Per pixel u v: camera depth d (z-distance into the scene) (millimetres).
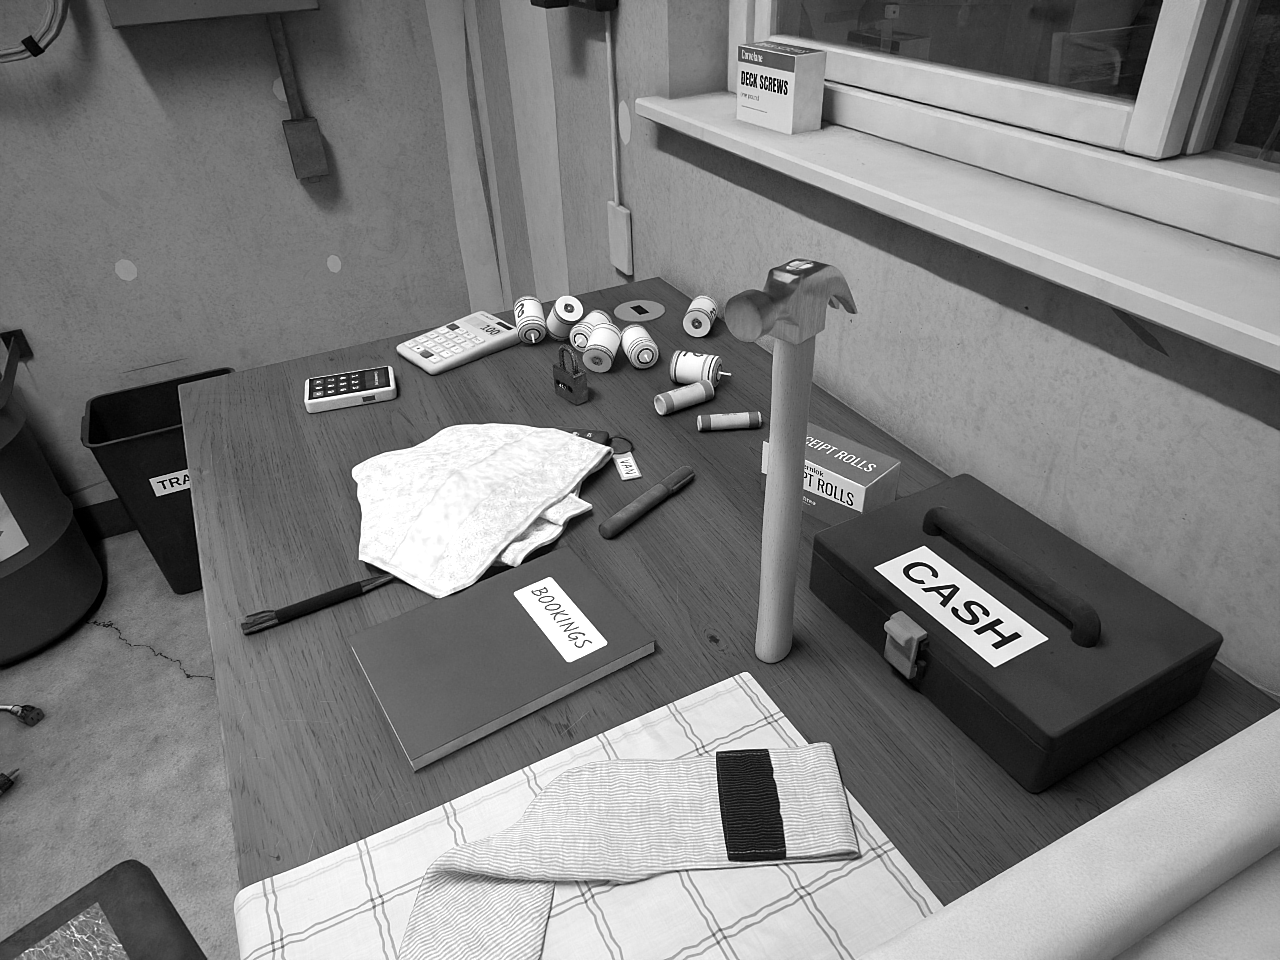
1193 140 736
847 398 1037
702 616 748
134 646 1810
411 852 574
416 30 1881
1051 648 620
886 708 659
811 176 922
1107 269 652
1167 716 643
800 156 946
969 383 849
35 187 1716
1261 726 356
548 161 1701
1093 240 703
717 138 1066
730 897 540
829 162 922
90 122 1704
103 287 1855
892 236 888
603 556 820
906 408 945
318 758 640
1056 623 640
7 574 1679
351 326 2140
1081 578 679
